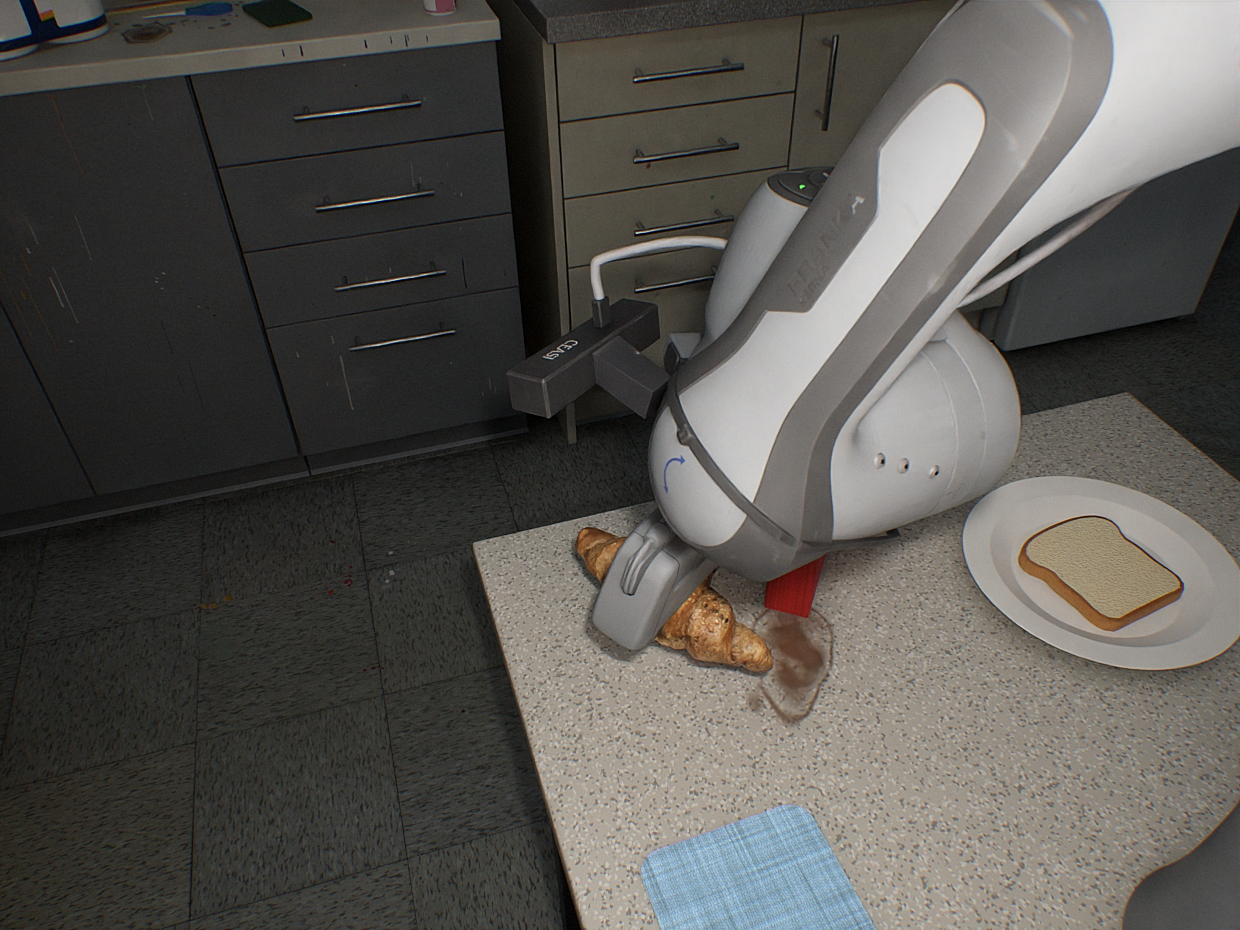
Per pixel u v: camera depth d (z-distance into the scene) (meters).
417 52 1.553
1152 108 0.275
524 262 2.216
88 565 1.889
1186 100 0.274
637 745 0.698
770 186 0.462
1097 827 0.643
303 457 2.050
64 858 1.427
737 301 0.480
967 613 0.786
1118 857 0.627
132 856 1.427
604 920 0.603
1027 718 0.709
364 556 1.891
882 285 0.322
